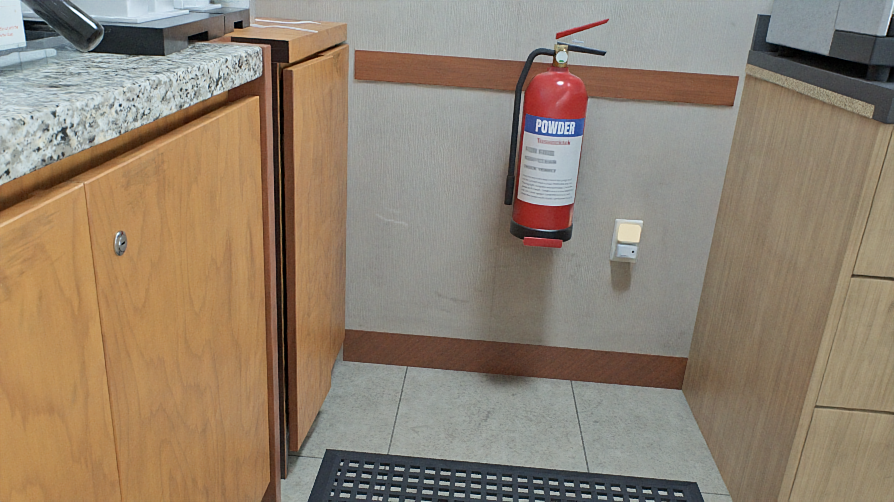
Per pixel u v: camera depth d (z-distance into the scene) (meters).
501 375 2.030
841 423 1.306
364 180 1.866
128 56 0.909
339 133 1.712
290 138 1.299
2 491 0.569
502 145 1.811
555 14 1.695
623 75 1.730
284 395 1.491
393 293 1.972
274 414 1.351
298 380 1.485
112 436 0.743
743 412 1.565
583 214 1.861
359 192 1.878
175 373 0.894
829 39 1.304
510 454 1.695
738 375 1.610
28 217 0.574
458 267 1.934
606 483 1.604
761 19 1.650
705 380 1.825
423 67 1.753
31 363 0.593
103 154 0.776
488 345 2.006
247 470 1.239
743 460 1.544
